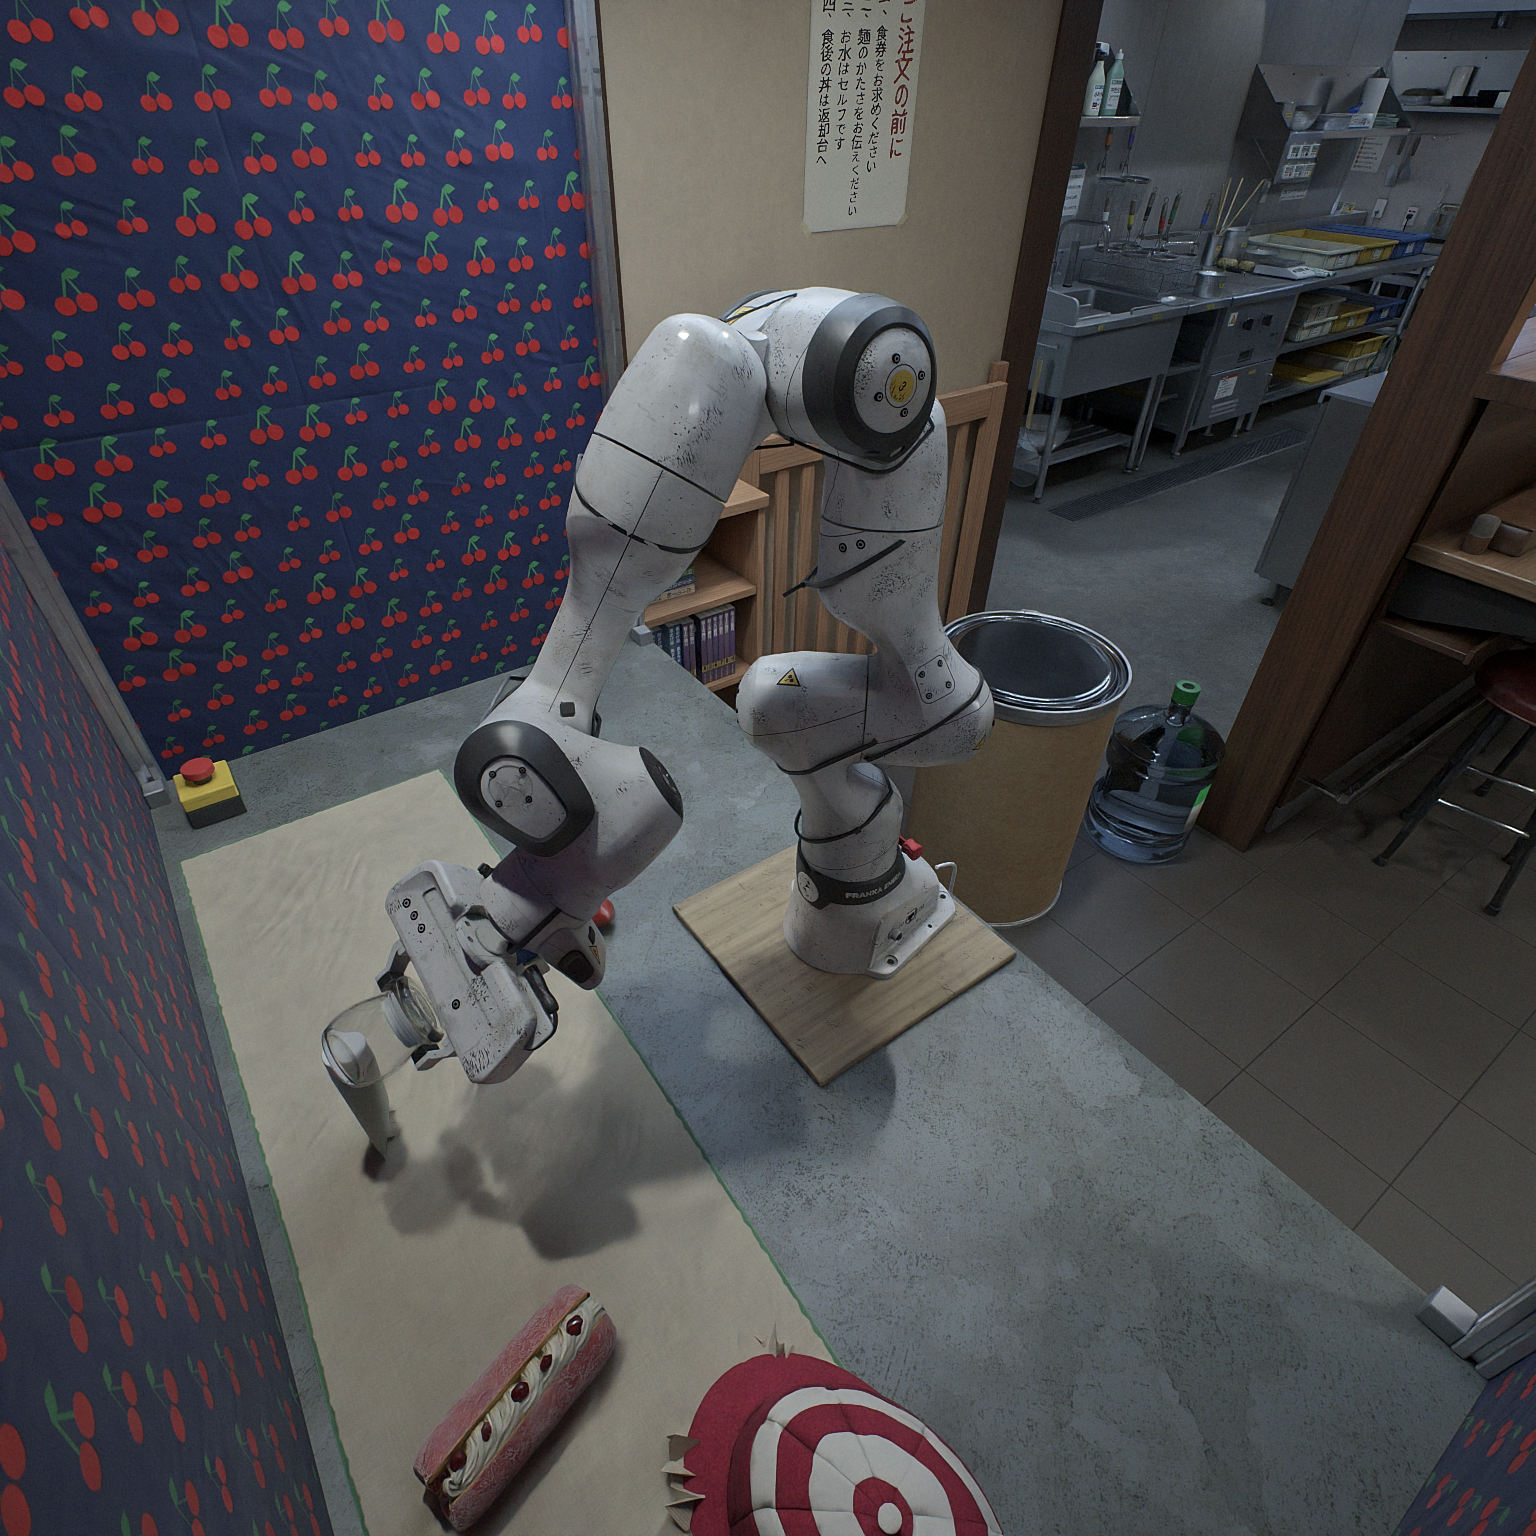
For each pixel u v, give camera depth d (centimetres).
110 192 94.8
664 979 103.5
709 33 157.7
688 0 153.0
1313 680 204.6
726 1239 80.5
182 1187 64.1
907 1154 87.1
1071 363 385.5
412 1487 66.2
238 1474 51.1
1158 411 480.3
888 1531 55.5
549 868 69.5
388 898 77.7
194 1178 68.1
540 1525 64.6
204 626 122.7
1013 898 208.0
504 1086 92.3
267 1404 61.9
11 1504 30.0
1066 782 186.9
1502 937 214.4
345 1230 80.7
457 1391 71.0
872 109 183.2
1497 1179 167.2
